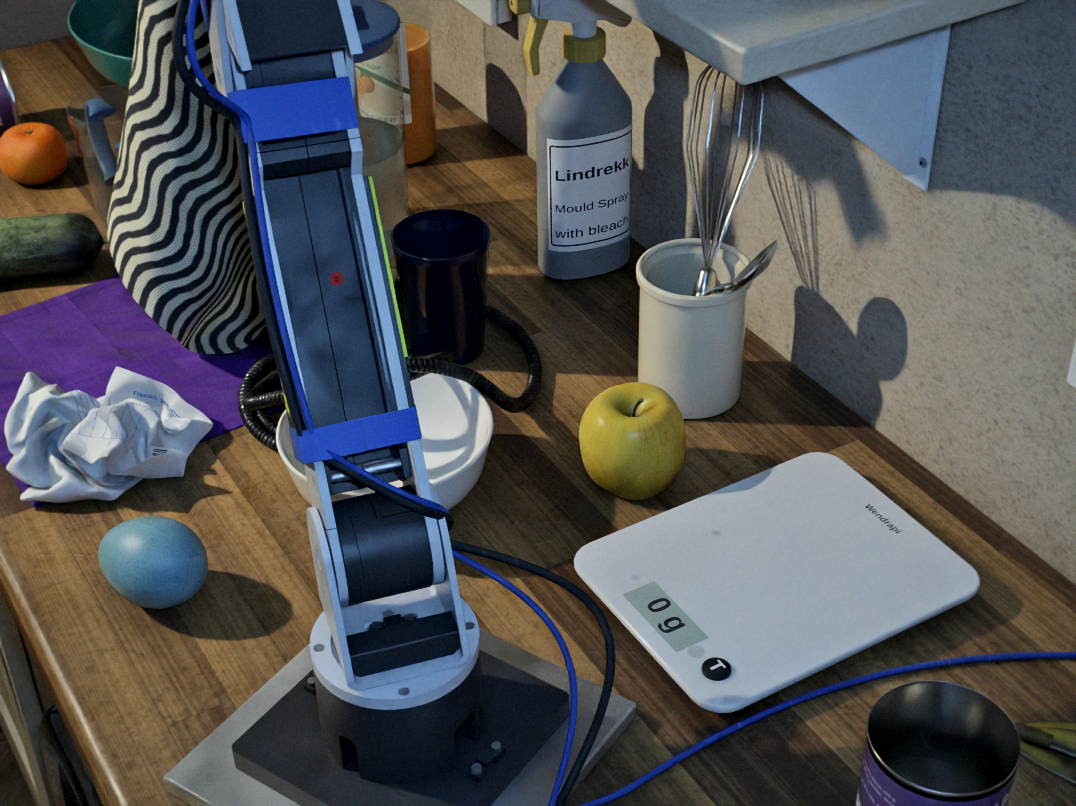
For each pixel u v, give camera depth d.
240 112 0.822
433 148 1.550
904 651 1.017
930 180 1.060
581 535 1.111
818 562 1.058
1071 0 0.909
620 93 1.295
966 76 1.000
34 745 1.635
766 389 1.243
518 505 1.137
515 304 1.345
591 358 1.280
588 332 1.310
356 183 0.869
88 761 0.969
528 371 1.268
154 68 1.170
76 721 0.987
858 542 1.073
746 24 0.838
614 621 1.043
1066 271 0.979
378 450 0.904
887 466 1.165
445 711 0.883
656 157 1.350
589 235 1.348
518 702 0.951
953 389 1.108
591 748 0.941
